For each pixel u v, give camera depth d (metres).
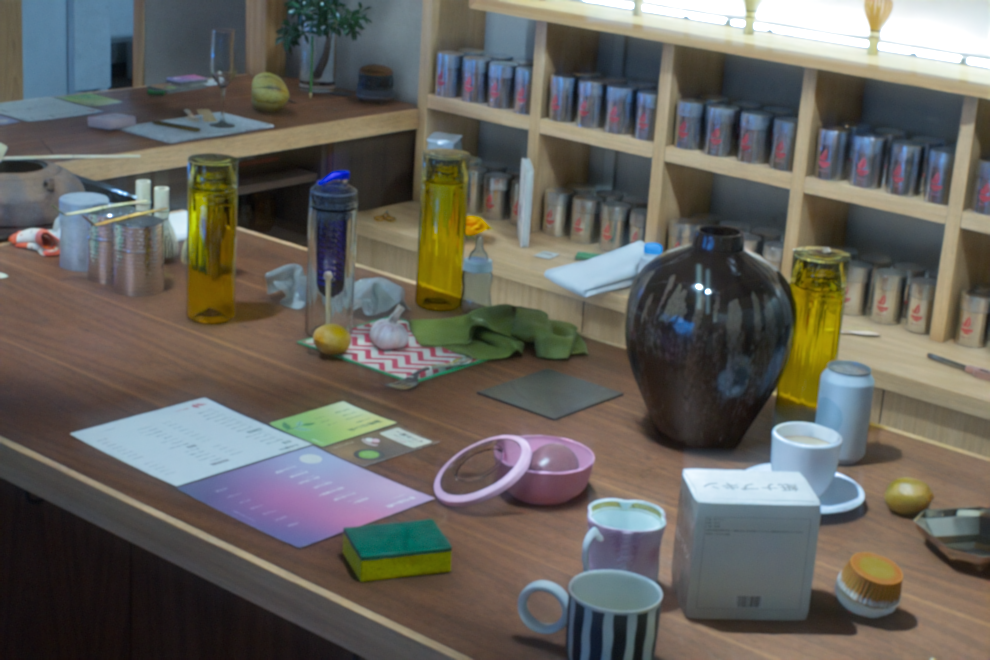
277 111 4.217
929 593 1.901
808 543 1.791
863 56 3.566
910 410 3.357
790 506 1.777
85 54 8.815
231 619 2.318
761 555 1.790
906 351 3.484
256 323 2.650
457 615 1.784
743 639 1.773
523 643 1.736
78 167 3.602
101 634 2.522
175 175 3.840
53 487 2.089
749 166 3.764
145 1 5.008
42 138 3.779
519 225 4.112
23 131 3.834
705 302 2.154
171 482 2.056
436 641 1.729
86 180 3.418
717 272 2.174
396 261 4.169
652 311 2.186
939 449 2.319
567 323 2.688
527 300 3.927
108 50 8.917
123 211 2.785
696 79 3.925
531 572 1.890
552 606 1.816
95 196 2.865
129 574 2.449
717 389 2.183
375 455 2.177
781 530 1.784
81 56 8.800
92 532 2.487
